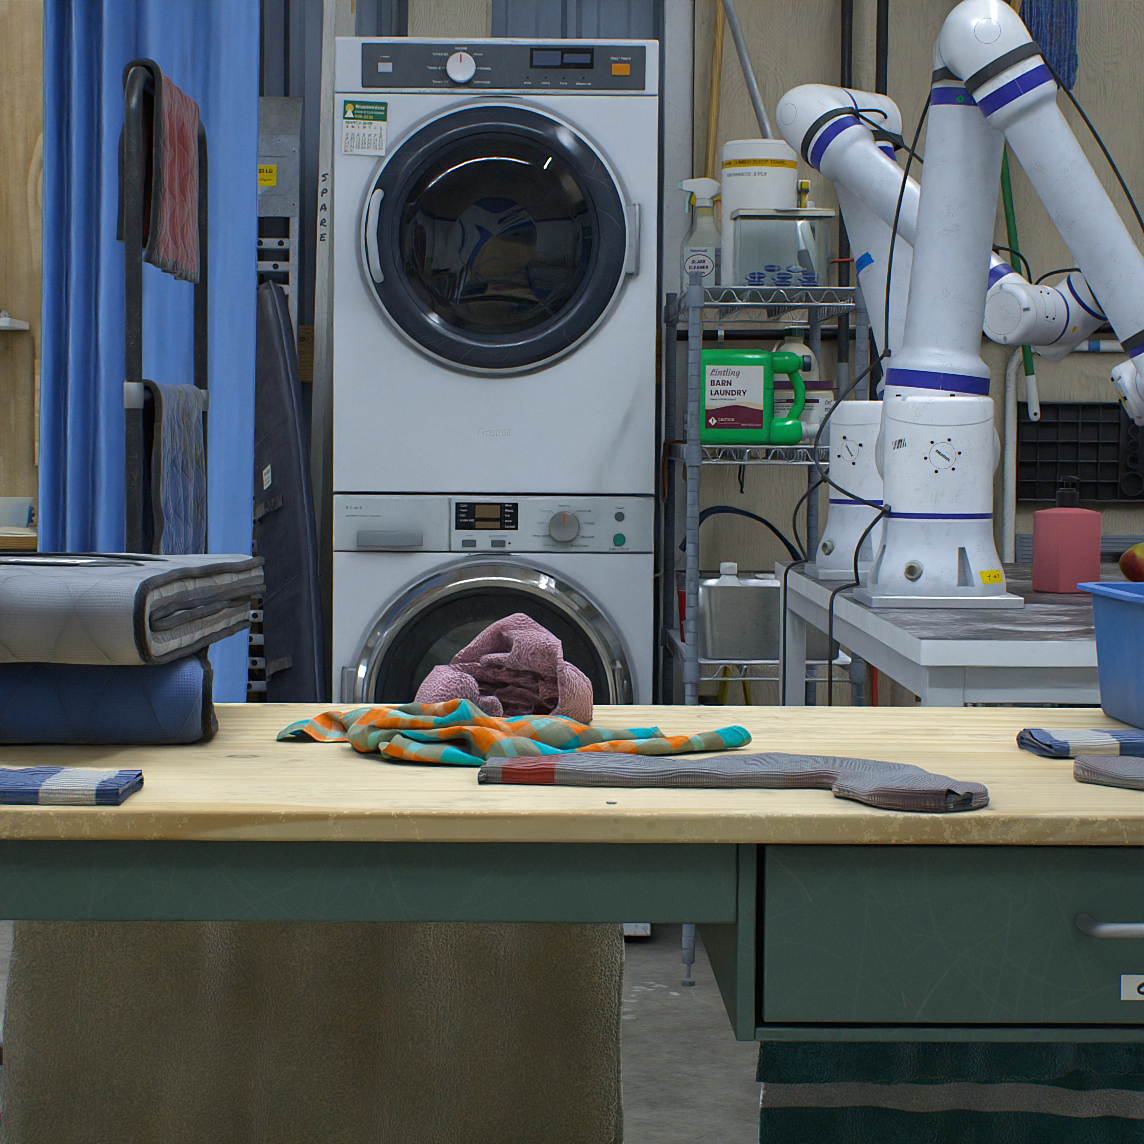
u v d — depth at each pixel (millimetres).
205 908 1732
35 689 2010
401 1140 2430
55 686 2013
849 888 1736
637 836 1703
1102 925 1703
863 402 4607
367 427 5845
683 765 1869
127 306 4272
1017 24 3960
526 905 1736
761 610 5512
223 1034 2441
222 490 5665
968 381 4099
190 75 5676
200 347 5155
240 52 5631
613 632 5855
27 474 6745
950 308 4103
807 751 2033
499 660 2168
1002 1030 1746
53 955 2423
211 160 5644
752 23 6714
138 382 4280
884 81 6553
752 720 2244
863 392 5435
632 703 5865
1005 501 6692
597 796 1778
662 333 6773
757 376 5589
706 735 2018
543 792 1795
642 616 5878
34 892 1730
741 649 5520
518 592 5832
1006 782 1864
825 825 1705
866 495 4611
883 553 3976
